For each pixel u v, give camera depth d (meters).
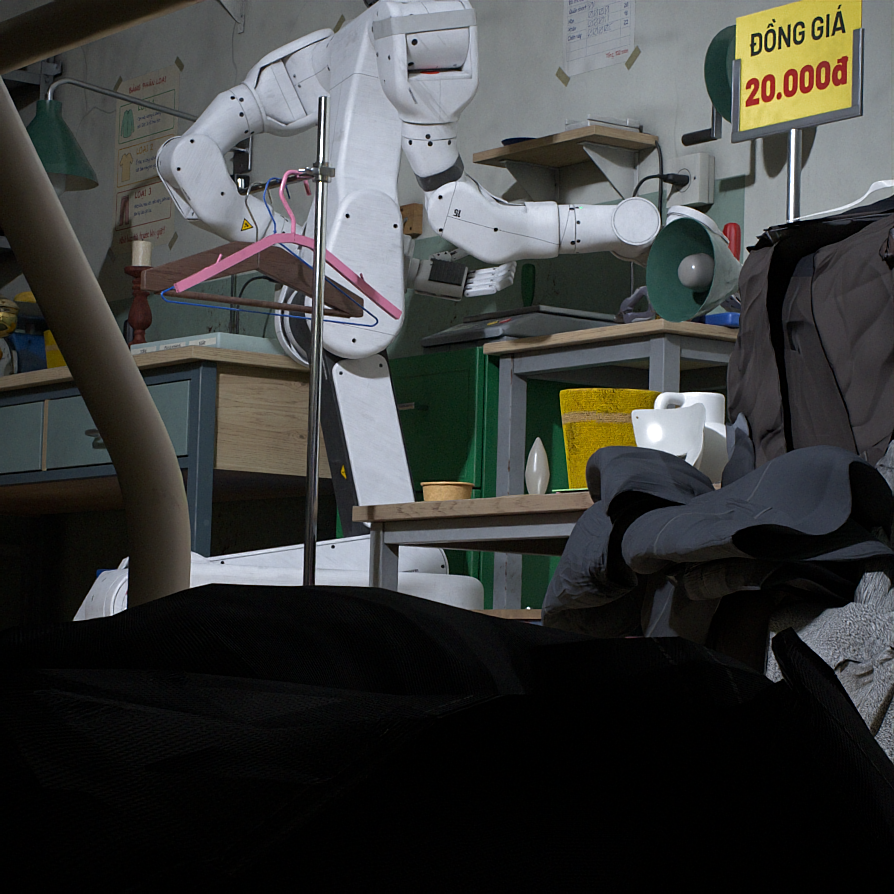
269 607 0.465
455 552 4.529
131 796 0.366
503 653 0.481
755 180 4.605
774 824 0.404
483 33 5.287
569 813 0.401
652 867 0.398
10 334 5.998
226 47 6.103
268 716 0.383
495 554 4.470
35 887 0.360
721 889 0.427
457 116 4.126
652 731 0.424
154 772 0.370
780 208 4.549
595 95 4.983
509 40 5.214
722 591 2.258
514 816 0.396
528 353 4.435
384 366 4.259
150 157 6.362
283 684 0.407
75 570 6.545
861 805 0.395
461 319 5.288
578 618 2.567
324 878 0.362
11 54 0.748
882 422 2.366
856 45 3.052
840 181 4.434
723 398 3.631
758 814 0.408
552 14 5.106
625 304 4.218
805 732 0.399
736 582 2.226
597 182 4.962
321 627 0.459
